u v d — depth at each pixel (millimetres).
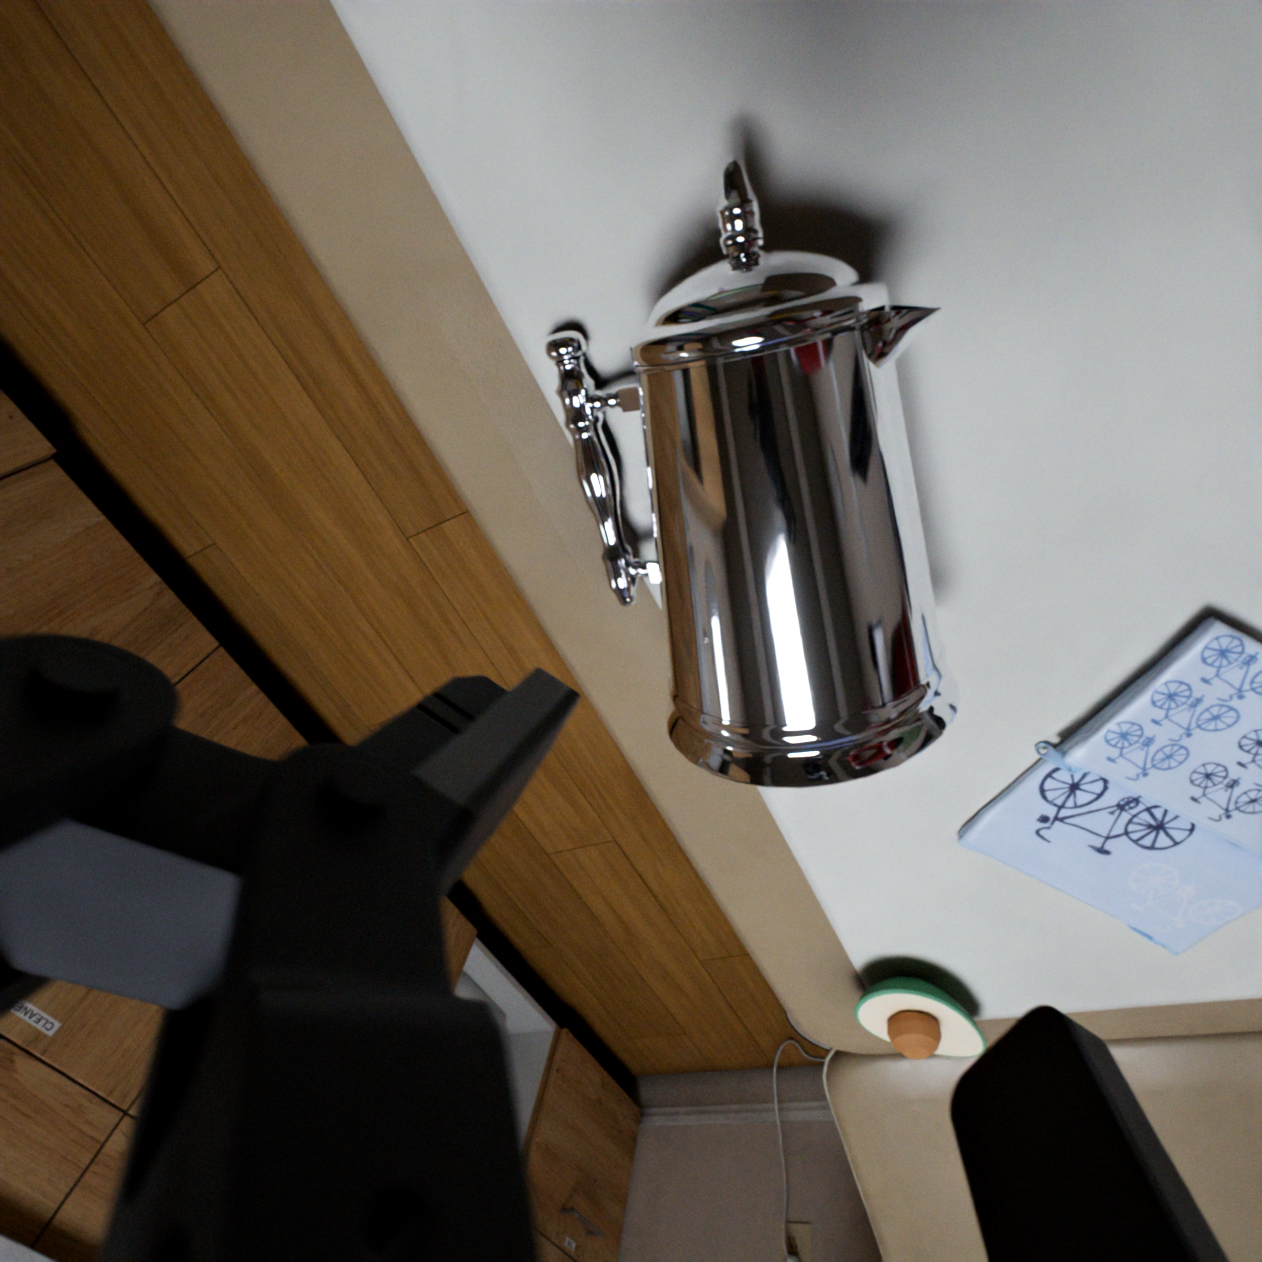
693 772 472
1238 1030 530
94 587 1125
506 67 274
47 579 1068
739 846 505
